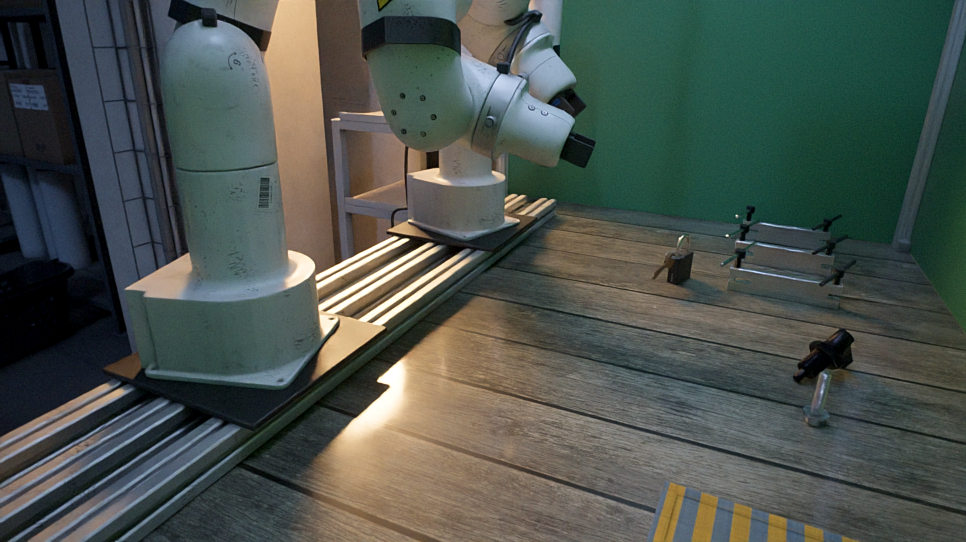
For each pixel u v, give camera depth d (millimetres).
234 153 436
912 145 906
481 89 491
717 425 492
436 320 671
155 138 1382
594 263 854
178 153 436
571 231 998
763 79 965
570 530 383
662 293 755
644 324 670
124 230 1598
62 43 1882
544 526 386
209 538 370
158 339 468
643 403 522
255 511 393
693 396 533
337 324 574
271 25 546
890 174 931
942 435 481
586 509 401
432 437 472
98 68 1431
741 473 436
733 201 1047
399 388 538
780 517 391
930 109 866
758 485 424
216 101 417
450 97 453
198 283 472
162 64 420
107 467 400
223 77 414
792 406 520
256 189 456
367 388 537
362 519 388
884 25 872
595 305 717
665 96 1039
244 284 470
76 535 331
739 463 447
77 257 2546
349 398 521
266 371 481
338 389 534
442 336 635
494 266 836
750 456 455
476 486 420
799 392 541
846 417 504
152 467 387
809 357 558
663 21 1001
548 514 396
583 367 579
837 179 966
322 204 1794
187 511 391
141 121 1355
